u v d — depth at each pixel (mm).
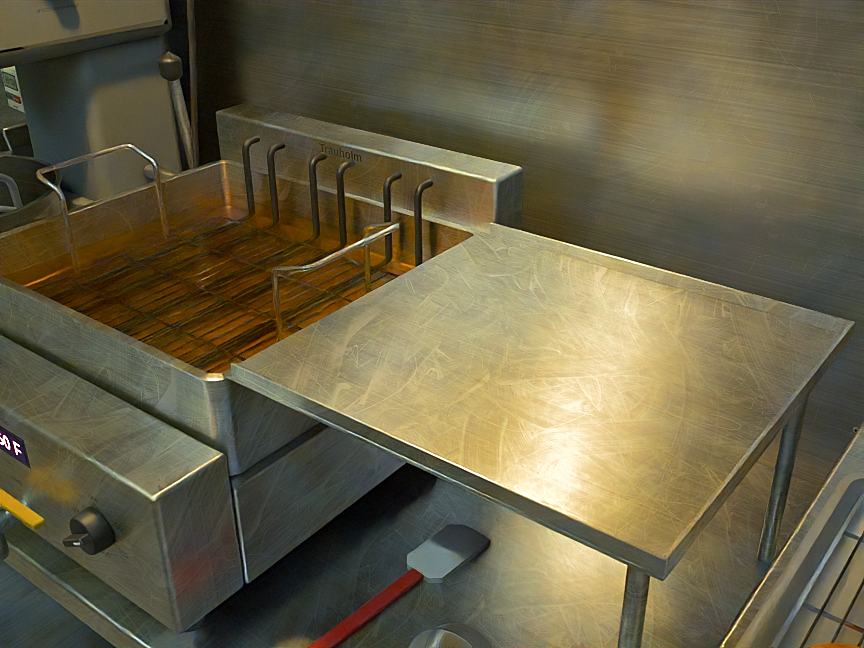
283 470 946
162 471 851
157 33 1435
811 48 960
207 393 868
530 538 1064
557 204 1224
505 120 1224
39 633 1397
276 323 974
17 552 1054
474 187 1135
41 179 1157
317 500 1006
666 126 1090
